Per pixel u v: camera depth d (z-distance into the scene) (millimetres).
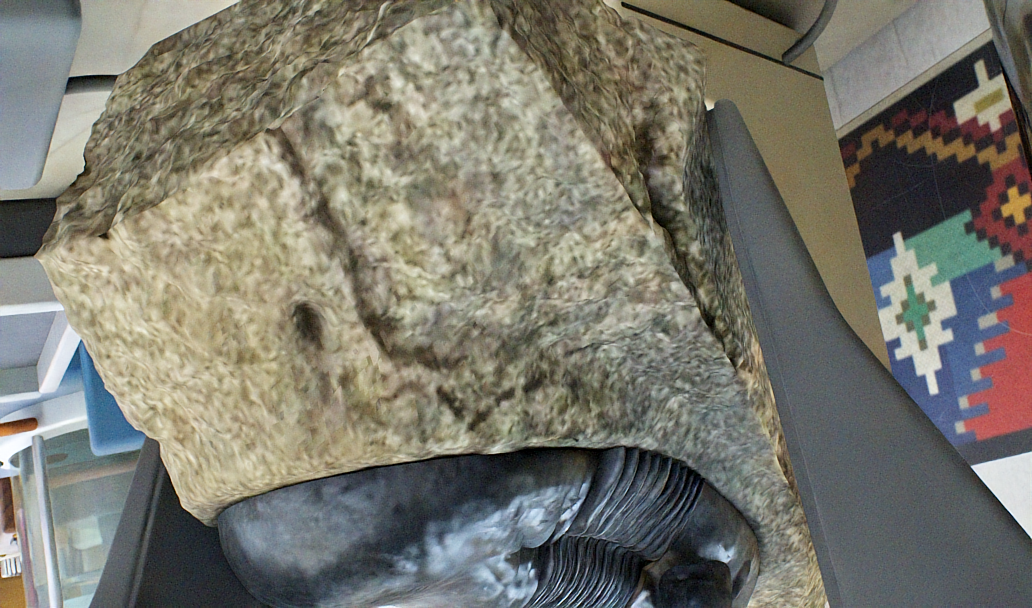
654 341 113
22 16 227
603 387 114
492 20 83
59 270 95
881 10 390
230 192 89
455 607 123
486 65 86
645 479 125
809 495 80
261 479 102
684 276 106
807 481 80
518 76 86
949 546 72
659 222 106
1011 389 376
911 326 416
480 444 105
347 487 104
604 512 122
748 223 96
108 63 290
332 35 92
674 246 107
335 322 97
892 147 416
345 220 93
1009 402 377
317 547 104
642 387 118
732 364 117
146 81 108
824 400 83
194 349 96
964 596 70
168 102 102
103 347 98
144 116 102
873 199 428
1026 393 370
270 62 97
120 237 90
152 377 99
